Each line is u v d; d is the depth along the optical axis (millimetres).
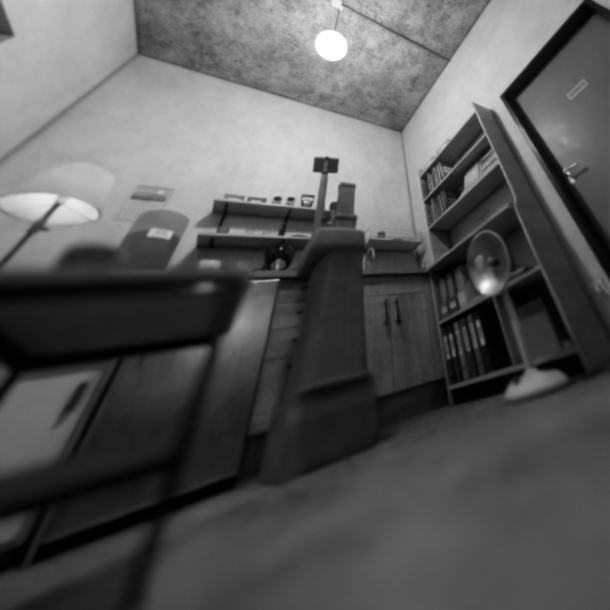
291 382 1172
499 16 2968
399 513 363
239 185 2464
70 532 881
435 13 3192
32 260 1546
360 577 250
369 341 1745
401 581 227
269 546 391
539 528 239
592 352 1201
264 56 3096
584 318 1326
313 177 2956
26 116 1817
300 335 1301
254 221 2331
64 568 659
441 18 3252
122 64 2600
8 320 504
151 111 2472
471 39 3354
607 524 217
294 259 2296
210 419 1180
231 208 2217
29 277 434
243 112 3019
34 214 1430
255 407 1297
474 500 331
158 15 2593
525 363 1105
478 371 1609
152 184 2104
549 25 2288
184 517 825
